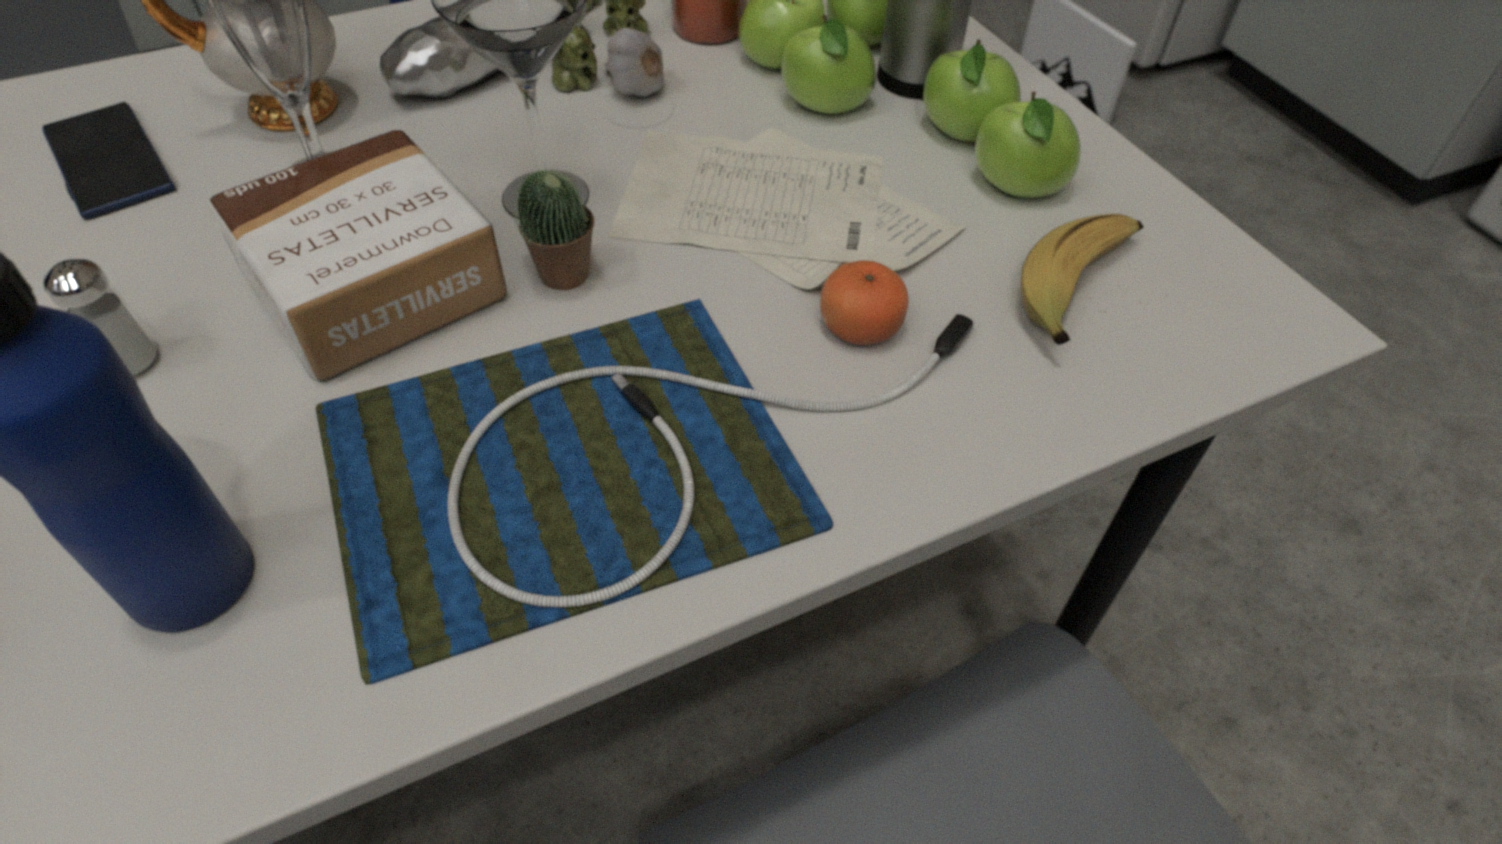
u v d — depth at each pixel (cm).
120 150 81.2
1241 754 125.6
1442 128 186.8
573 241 68.1
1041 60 227.6
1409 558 145.5
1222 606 139.7
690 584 56.1
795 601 55.9
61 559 56.5
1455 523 149.8
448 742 49.8
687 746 125.1
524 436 62.4
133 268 73.0
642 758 124.0
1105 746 80.0
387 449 61.6
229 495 59.6
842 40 81.9
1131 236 77.3
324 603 54.9
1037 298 67.8
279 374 66.2
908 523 59.1
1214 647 135.5
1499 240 192.5
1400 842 118.8
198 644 53.1
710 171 81.5
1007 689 83.3
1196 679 132.3
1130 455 62.9
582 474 60.6
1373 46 194.4
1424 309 181.4
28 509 58.7
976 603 139.4
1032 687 83.2
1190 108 224.8
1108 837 75.8
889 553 57.6
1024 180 77.0
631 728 126.6
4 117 85.6
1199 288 73.4
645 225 77.2
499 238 75.9
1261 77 226.0
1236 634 136.8
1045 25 222.5
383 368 66.7
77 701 50.9
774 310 71.1
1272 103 225.4
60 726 50.0
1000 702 82.5
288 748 49.5
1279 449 158.9
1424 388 168.3
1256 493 153.0
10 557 56.5
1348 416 163.8
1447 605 140.4
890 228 77.4
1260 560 144.9
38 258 73.5
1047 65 226.5
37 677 51.7
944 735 80.7
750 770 123.2
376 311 64.4
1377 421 163.2
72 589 55.2
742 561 57.1
